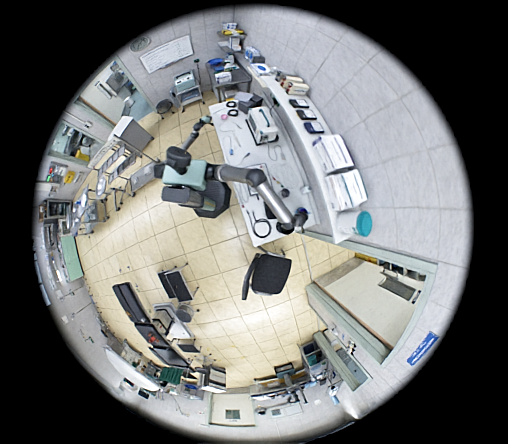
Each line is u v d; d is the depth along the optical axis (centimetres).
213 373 195.6
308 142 65.6
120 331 203.5
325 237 123.6
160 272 192.7
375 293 120.5
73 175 100.1
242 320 226.9
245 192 126.2
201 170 89.6
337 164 57.3
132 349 190.1
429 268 18.6
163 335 137.3
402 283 94.8
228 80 113.3
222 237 216.3
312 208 131.0
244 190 126.1
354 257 234.6
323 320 173.2
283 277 180.0
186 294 178.6
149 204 203.0
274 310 230.3
